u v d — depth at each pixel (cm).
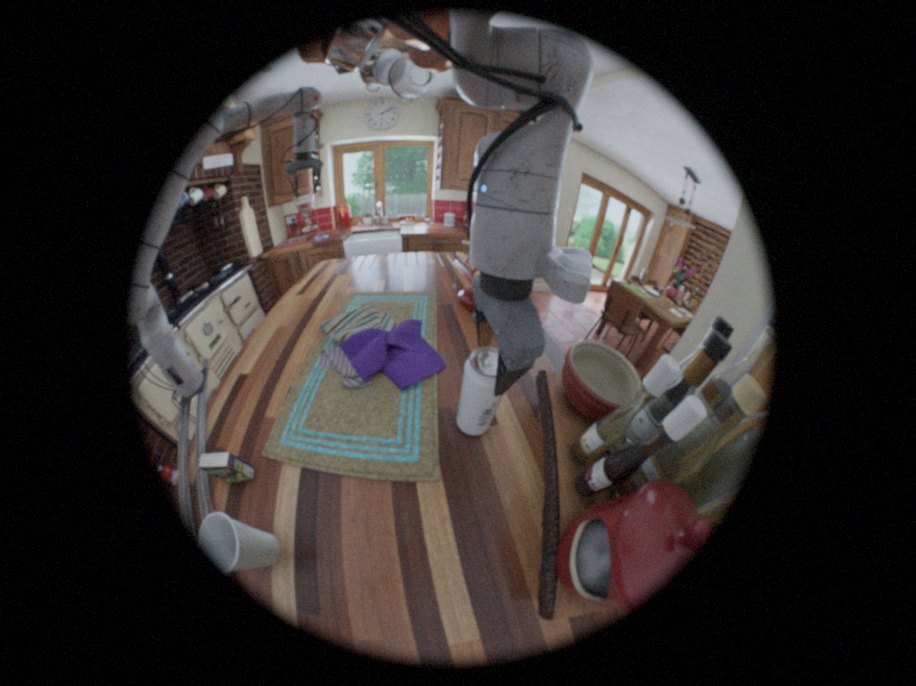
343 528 19.8
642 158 128.1
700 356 11.8
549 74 5.2
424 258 111.8
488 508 24.7
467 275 66.7
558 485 21.2
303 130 31.7
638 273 332.6
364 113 127.5
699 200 125.8
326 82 71.7
